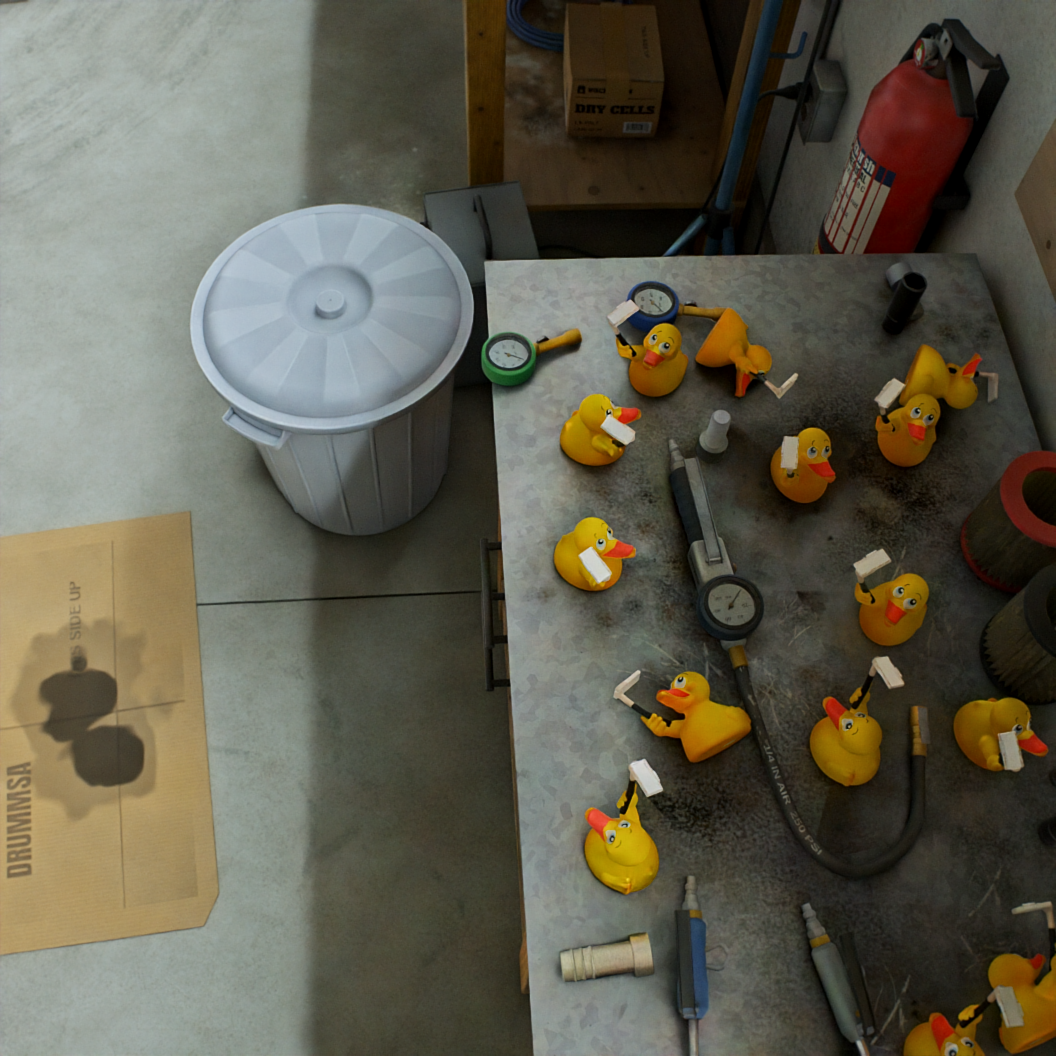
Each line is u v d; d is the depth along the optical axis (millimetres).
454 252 1992
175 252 2407
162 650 1976
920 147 1257
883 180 1320
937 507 1125
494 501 2141
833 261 1273
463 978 1741
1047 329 1181
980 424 1174
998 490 1025
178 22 2766
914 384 1137
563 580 1074
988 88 1264
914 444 1122
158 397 2230
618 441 1076
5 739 1890
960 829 972
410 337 1694
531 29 2425
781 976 911
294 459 1812
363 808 1862
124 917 1761
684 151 2289
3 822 1824
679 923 889
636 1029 889
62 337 2293
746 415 1169
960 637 1059
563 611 1059
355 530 2065
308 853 1824
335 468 1815
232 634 1999
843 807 979
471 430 2214
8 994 1701
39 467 2147
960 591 1081
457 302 1749
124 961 1733
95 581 2034
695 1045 869
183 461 2162
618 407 1091
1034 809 982
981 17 1273
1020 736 948
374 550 2085
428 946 1762
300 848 1828
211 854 1814
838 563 1092
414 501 2047
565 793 979
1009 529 1015
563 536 1060
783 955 919
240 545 2082
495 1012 1719
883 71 1587
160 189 2493
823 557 1094
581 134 2293
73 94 2635
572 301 1232
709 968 895
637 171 2257
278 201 2483
